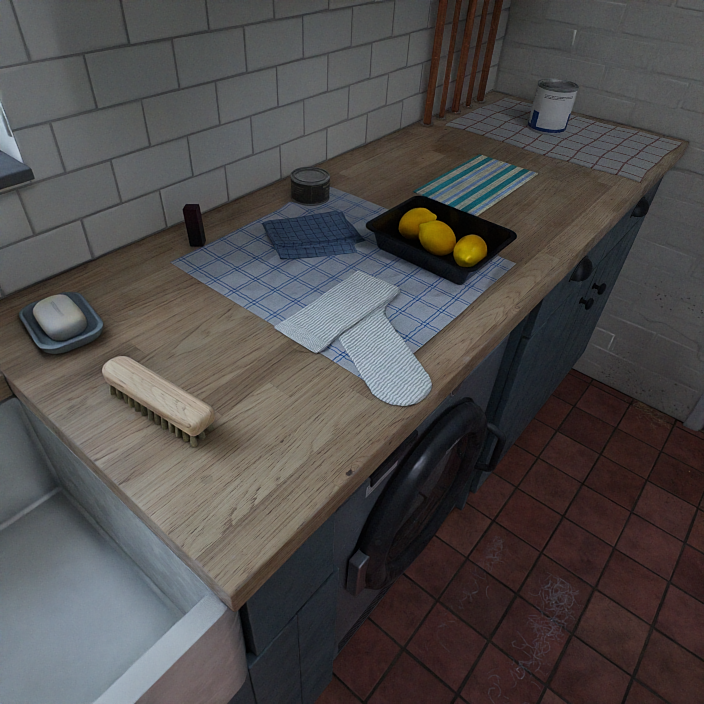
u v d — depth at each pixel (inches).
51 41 28.69
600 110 63.50
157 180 37.53
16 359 29.07
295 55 41.99
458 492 51.22
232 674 25.51
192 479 23.93
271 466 24.64
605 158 54.28
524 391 55.63
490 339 32.24
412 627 54.05
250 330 31.77
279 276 36.03
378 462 26.41
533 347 48.67
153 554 26.02
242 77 39.13
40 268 33.90
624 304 73.40
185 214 36.73
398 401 27.79
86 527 32.52
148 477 23.91
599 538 62.44
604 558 60.52
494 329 32.89
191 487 23.63
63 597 29.40
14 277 32.89
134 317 32.18
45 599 29.28
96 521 32.57
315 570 29.80
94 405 26.89
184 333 31.30
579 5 59.65
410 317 33.31
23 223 31.85
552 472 69.04
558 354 62.10
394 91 53.89
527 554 60.46
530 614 55.55
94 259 36.89
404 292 35.28
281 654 31.75
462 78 59.90
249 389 28.20
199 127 38.23
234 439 25.70
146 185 37.04
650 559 60.69
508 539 61.73
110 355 29.64
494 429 47.28
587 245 41.74
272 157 45.08
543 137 57.95
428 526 50.21
